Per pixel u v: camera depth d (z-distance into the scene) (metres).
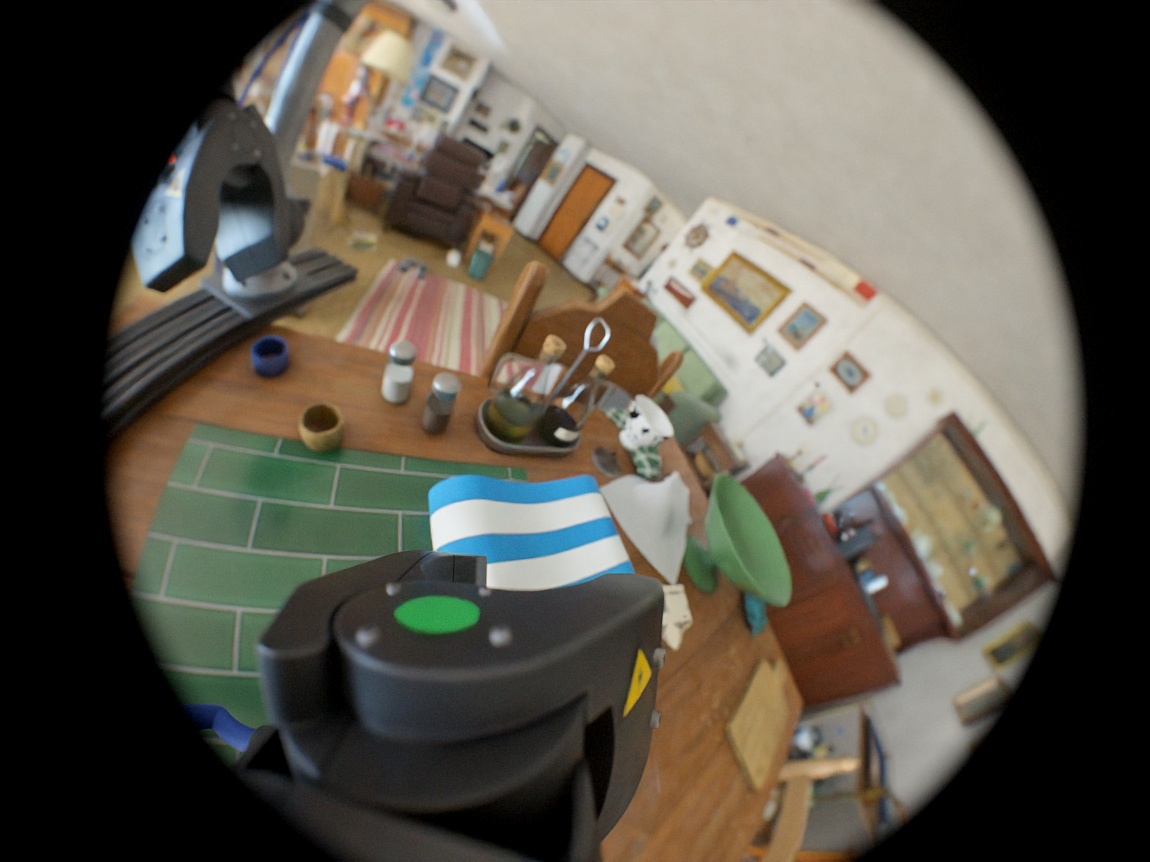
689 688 0.283
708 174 2.305
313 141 1.703
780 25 0.389
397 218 1.832
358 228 1.641
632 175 4.017
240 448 0.140
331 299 1.095
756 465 2.156
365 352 0.311
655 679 0.068
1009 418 0.635
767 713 0.293
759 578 0.425
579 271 5.100
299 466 0.180
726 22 0.523
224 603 0.078
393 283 1.533
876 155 0.622
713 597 0.447
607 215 4.486
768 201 1.883
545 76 2.086
